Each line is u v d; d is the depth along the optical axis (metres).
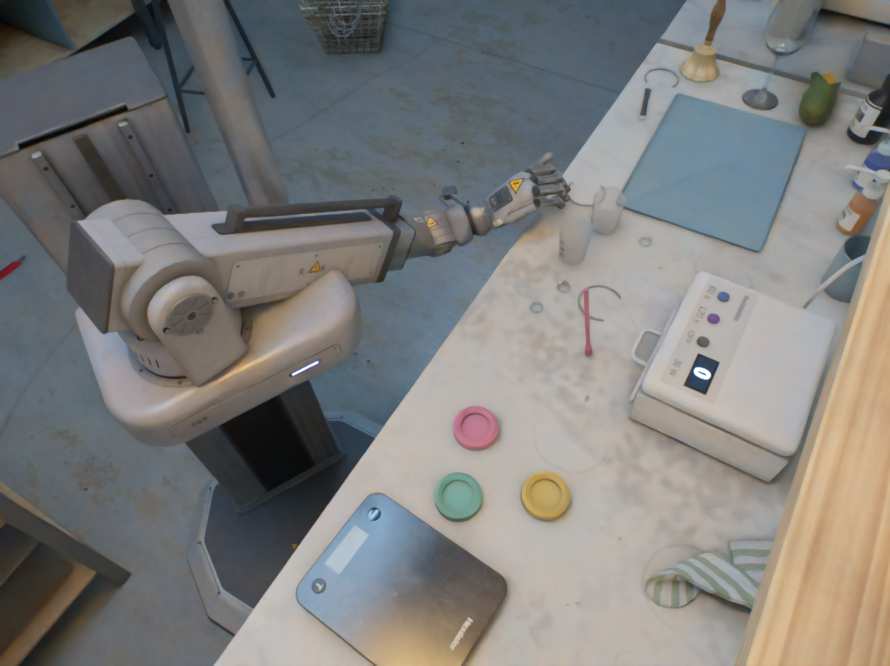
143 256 0.690
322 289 0.893
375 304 2.209
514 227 2.384
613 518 0.859
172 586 1.709
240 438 1.340
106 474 1.896
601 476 0.893
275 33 3.178
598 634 0.781
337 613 0.789
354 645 0.768
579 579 0.817
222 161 2.658
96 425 1.989
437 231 1.099
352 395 2.012
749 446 0.832
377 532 0.843
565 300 1.066
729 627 0.779
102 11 2.978
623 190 1.194
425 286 2.245
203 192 0.891
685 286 1.072
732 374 0.855
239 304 0.825
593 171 1.236
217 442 1.307
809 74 1.377
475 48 3.037
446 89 2.869
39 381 2.088
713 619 0.785
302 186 2.554
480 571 0.810
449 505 0.869
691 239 1.129
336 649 0.783
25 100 0.773
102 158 0.783
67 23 2.932
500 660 0.769
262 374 0.838
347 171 2.593
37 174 0.755
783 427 0.810
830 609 0.272
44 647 1.637
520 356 1.008
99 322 0.701
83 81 0.790
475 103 2.805
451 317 2.165
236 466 1.408
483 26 3.139
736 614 0.787
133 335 0.772
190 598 1.690
